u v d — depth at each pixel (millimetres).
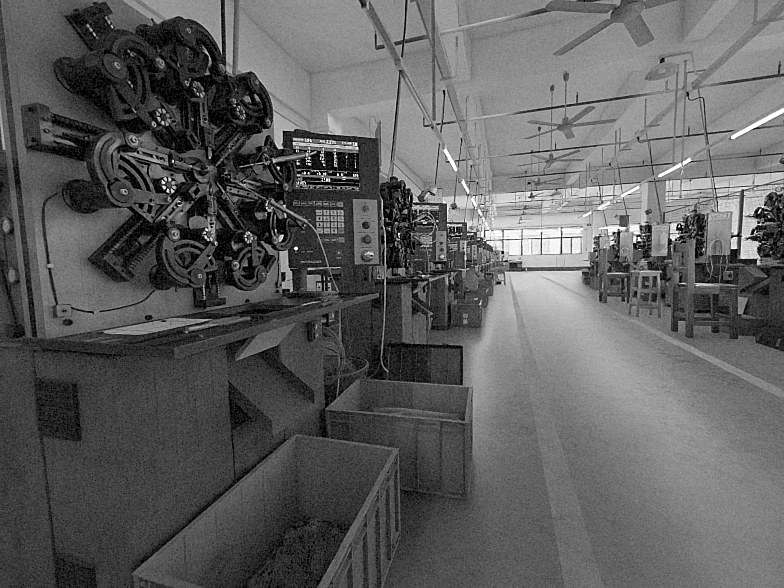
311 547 1125
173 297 1064
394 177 3039
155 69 873
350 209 1662
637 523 1237
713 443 1746
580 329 4543
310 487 1266
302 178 1583
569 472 1538
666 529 1207
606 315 5564
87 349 665
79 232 828
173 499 844
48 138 729
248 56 5128
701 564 1068
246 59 5089
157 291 1015
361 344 2849
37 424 807
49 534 831
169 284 992
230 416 1073
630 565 1070
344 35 5602
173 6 3969
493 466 1595
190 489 890
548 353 3445
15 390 822
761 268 4133
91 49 844
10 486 864
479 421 2039
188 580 827
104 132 770
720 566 1060
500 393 2454
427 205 3597
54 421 780
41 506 831
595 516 1275
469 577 1042
